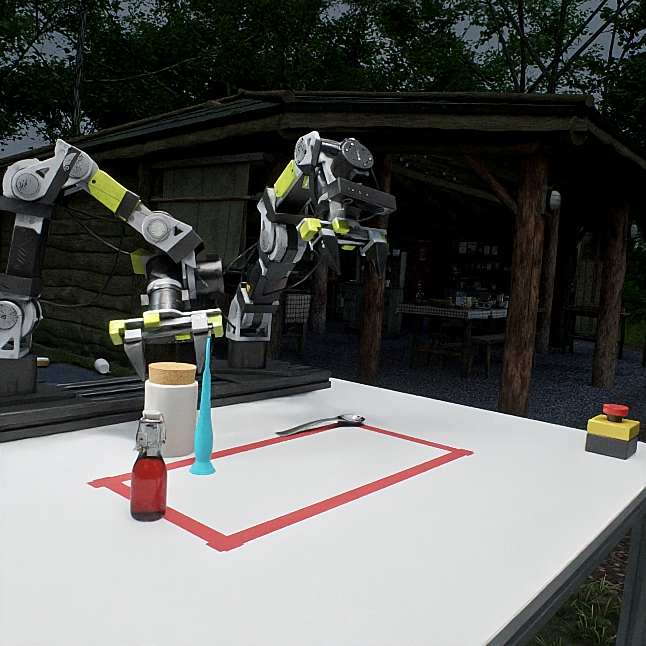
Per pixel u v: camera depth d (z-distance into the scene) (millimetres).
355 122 4439
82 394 1046
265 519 686
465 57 23043
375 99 6123
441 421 1198
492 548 647
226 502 727
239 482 796
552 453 1020
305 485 802
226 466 855
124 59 22995
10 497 691
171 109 19893
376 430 1099
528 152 4542
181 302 957
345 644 464
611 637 1906
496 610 524
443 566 601
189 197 5315
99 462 832
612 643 1922
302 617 497
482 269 11419
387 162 5755
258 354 1322
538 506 776
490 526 705
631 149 5322
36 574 530
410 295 12661
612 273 6688
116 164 6123
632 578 1090
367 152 1003
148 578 540
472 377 6951
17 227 914
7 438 887
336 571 578
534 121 4331
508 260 11320
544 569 605
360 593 541
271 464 877
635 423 1034
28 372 949
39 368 3939
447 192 11047
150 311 924
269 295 1280
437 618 507
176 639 455
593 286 13500
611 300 6702
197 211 5260
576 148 5231
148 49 22995
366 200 979
